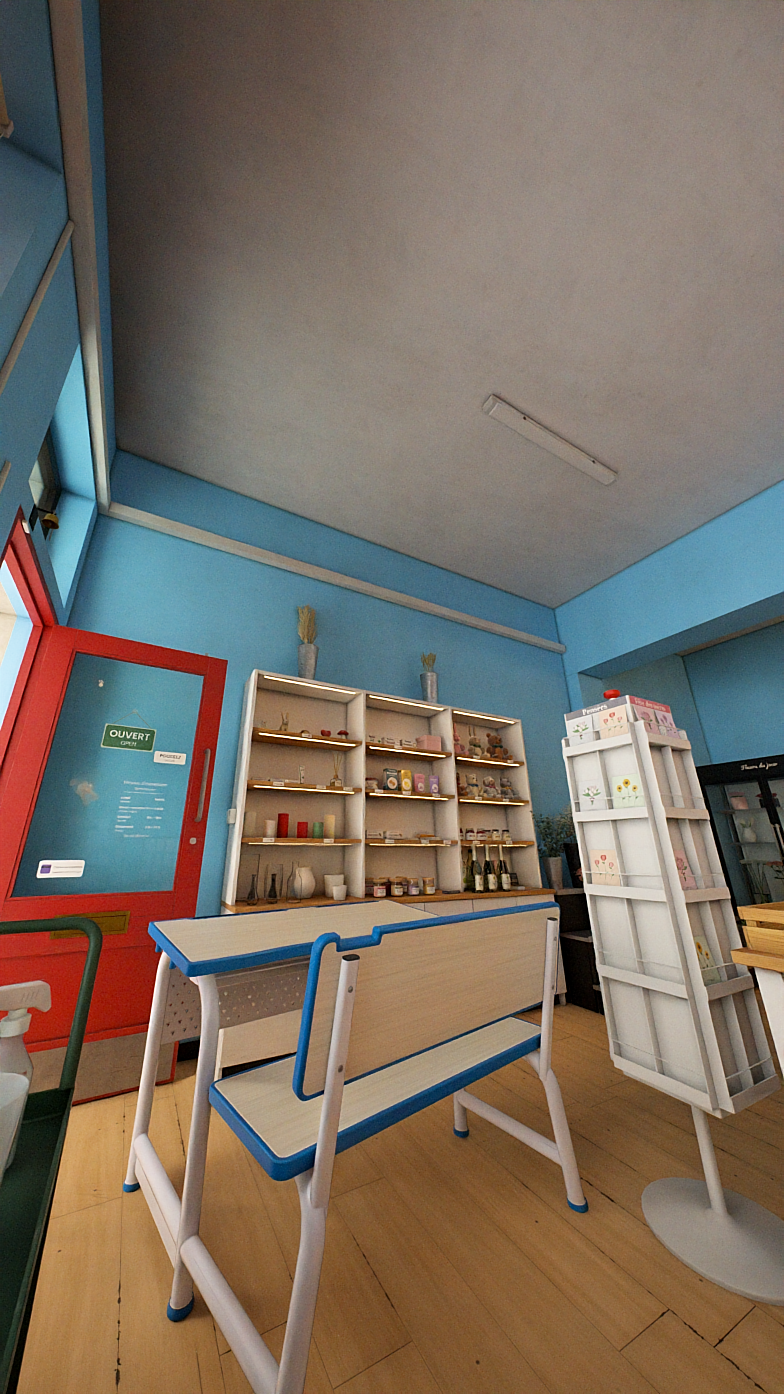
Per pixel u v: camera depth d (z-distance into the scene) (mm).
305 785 2606
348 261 2034
